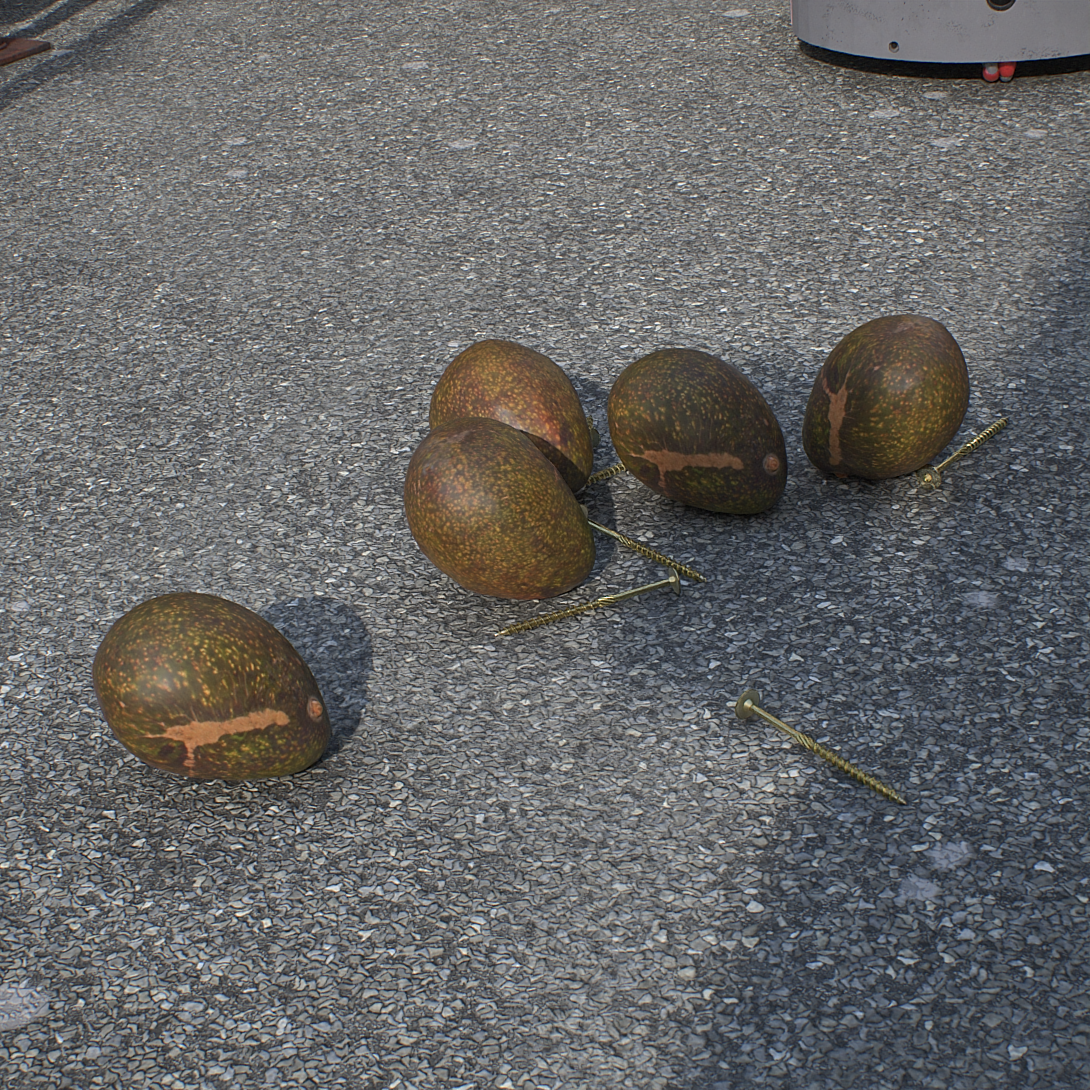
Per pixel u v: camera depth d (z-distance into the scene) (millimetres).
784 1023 646
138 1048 662
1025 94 1536
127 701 754
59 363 1215
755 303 1202
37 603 945
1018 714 790
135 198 1500
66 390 1176
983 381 1074
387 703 839
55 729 844
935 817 736
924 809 741
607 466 1022
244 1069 649
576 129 1558
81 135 1669
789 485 985
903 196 1351
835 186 1382
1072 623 847
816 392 960
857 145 1459
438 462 862
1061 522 927
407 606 911
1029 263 1221
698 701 819
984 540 918
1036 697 800
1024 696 801
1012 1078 615
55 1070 656
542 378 958
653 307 1211
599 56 1749
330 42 1882
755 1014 651
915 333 929
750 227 1323
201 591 941
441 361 1165
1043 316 1146
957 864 710
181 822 775
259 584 942
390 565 947
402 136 1583
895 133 1477
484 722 819
